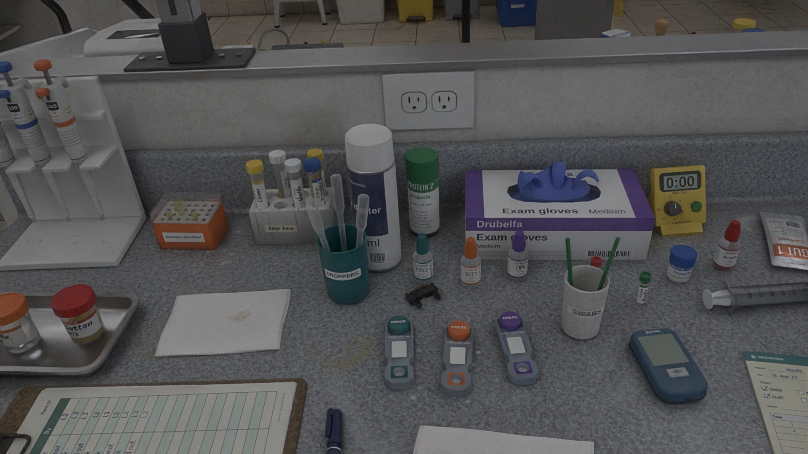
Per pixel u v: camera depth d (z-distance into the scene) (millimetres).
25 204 890
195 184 953
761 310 741
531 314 755
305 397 670
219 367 711
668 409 633
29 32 3368
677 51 831
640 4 4718
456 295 790
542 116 892
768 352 687
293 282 828
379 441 620
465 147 902
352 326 754
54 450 626
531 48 869
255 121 915
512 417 635
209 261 875
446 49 883
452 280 815
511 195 878
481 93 876
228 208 974
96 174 916
